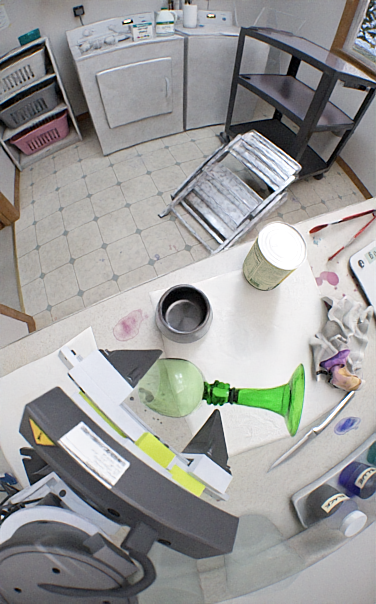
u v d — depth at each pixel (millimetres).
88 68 871
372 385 357
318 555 181
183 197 1430
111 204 1514
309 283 410
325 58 594
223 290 404
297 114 931
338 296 405
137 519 76
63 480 118
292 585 140
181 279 410
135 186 1556
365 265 406
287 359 374
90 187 1561
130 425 157
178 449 335
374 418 337
